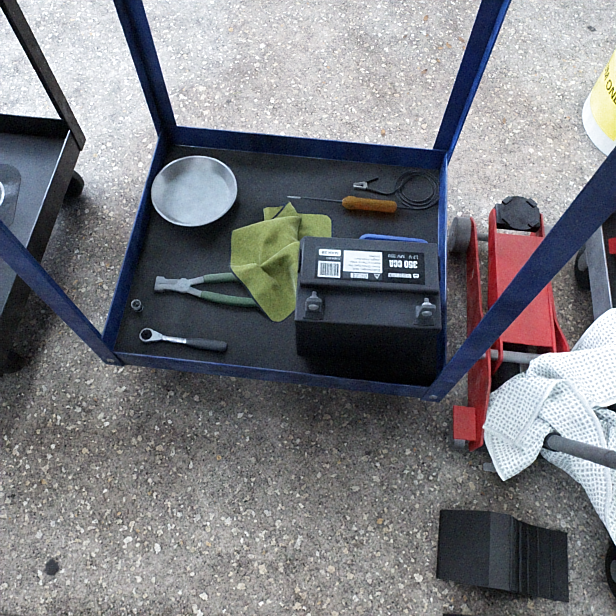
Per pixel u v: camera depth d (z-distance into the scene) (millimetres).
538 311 903
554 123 1235
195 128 1002
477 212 1136
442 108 1253
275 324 896
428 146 1207
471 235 1045
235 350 877
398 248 768
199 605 838
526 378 829
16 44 1334
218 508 895
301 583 850
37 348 1009
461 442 902
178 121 1235
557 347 904
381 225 975
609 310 852
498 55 1323
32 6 1390
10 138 1055
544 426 792
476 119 1239
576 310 1044
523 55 1323
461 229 1040
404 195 998
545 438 784
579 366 823
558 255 438
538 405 801
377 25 1365
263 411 962
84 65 1306
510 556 773
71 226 1119
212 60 1313
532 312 902
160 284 915
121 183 1164
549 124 1234
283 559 864
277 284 909
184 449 935
